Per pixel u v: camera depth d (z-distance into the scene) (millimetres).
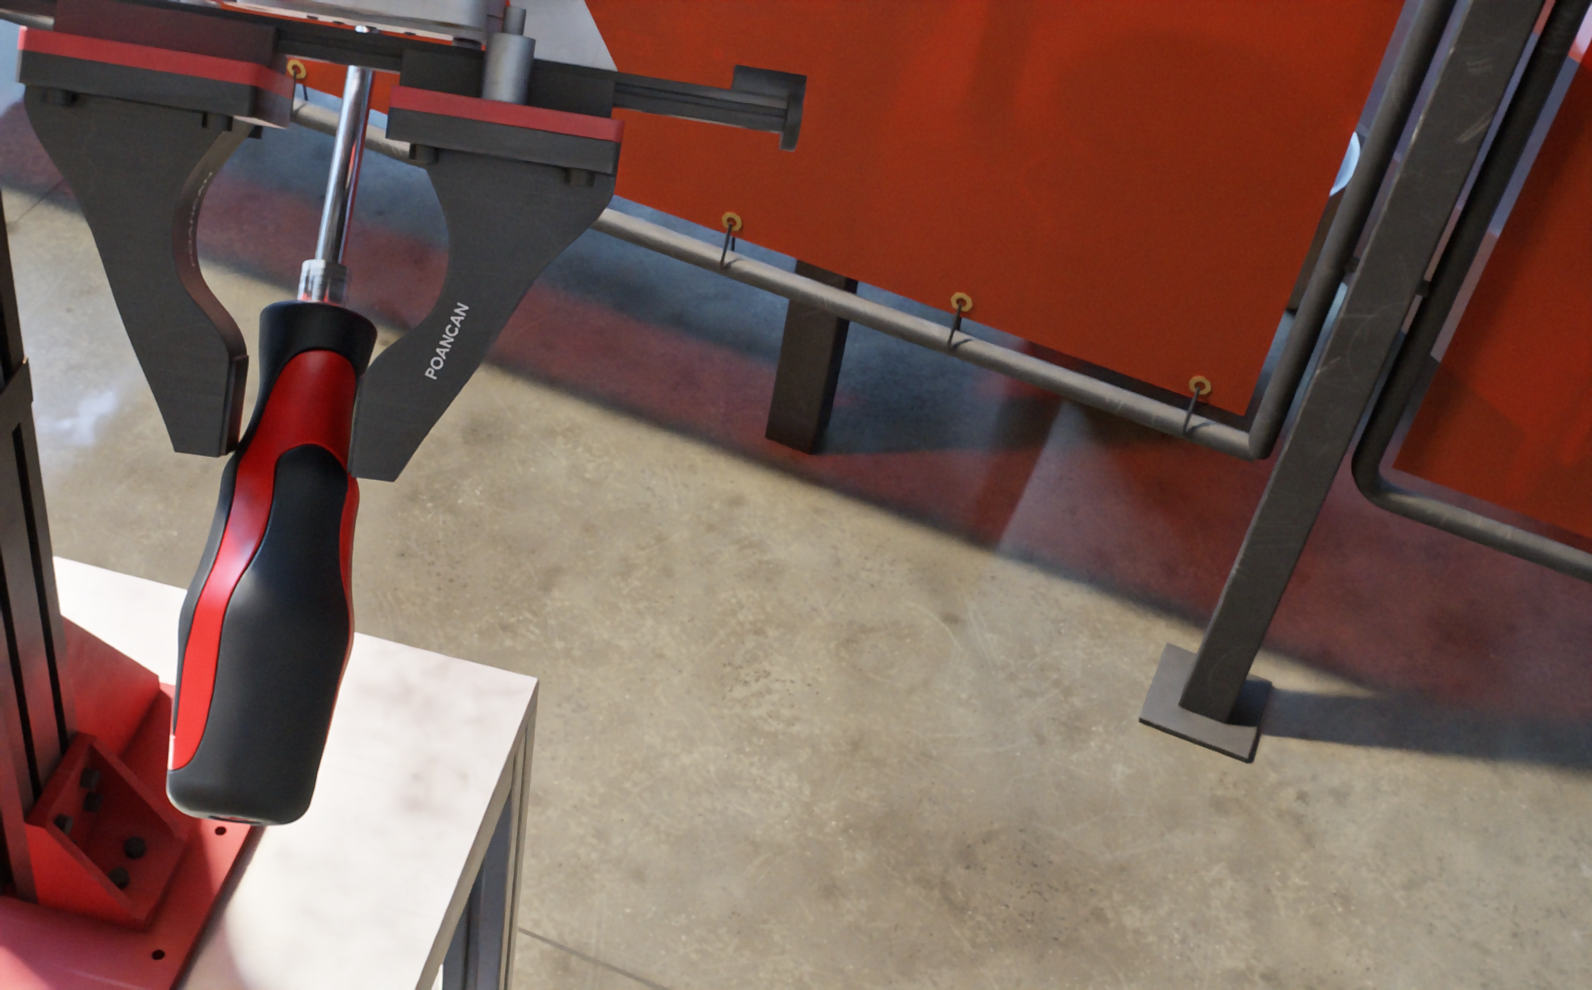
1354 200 1579
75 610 1267
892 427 2173
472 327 421
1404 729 1982
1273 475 1750
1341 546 2140
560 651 1912
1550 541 1724
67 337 2104
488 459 2065
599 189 418
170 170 411
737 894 1759
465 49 421
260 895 1150
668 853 1778
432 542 1982
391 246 2263
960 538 2077
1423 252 1571
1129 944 1777
